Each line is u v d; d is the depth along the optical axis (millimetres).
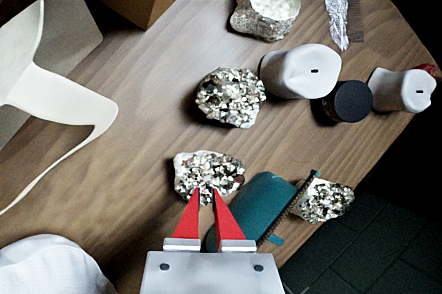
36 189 311
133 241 362
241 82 305
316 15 364
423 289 879
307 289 1227
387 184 1536
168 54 321
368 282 1049
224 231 226
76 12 170
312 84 310
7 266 212
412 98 360
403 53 424
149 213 360
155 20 300
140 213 356
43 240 260
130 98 321
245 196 364
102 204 339
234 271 179
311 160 415
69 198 325
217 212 253
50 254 252
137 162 340
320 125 405
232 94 304
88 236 342
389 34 407
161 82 327
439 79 463
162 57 320
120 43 303
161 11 281
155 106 331
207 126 356
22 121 281
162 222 368
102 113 222
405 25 413
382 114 437
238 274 177
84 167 323
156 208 361
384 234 1154
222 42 336
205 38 329
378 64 413
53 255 253
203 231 389
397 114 448
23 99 126
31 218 316
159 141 342
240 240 212
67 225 331
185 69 331
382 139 450
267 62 340
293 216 430
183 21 317
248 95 309
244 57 349
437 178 1681
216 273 176
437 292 838
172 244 200
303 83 305
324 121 406
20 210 310
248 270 181
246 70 305
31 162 303
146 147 339
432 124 1548
